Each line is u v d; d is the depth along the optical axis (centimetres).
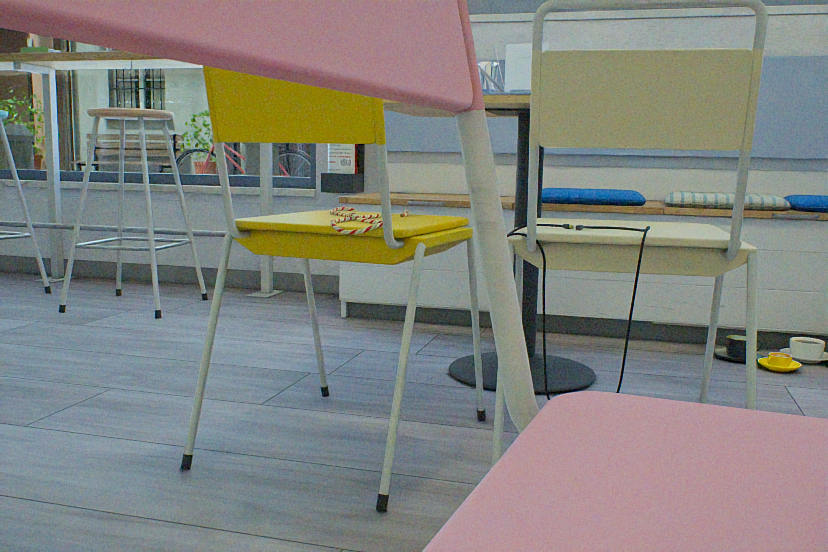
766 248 250.7
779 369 227.6
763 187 290.9
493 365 219.0
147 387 201.5
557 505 28.2
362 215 170.2
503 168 315.3
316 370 220.8
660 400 41.0
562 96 126.8
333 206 341.0
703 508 28.2
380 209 283.1
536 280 215.5
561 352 247.5
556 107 127.6
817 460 33.1
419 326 281.8
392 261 143.3
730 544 25.6
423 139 319.1
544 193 267.5
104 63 335.5
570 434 35.6
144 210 366.0
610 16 300.0
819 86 279.9
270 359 231.8
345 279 290.3
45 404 186.3
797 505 28.6
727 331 261.0
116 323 276.7
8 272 388.3
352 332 269.9
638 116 125.5
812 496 29.4
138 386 202.2
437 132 317.4
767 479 31.0
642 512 27.8
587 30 303.6
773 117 284.5
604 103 125.9
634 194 262.2
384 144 131.3
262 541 122.1
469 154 41.3
